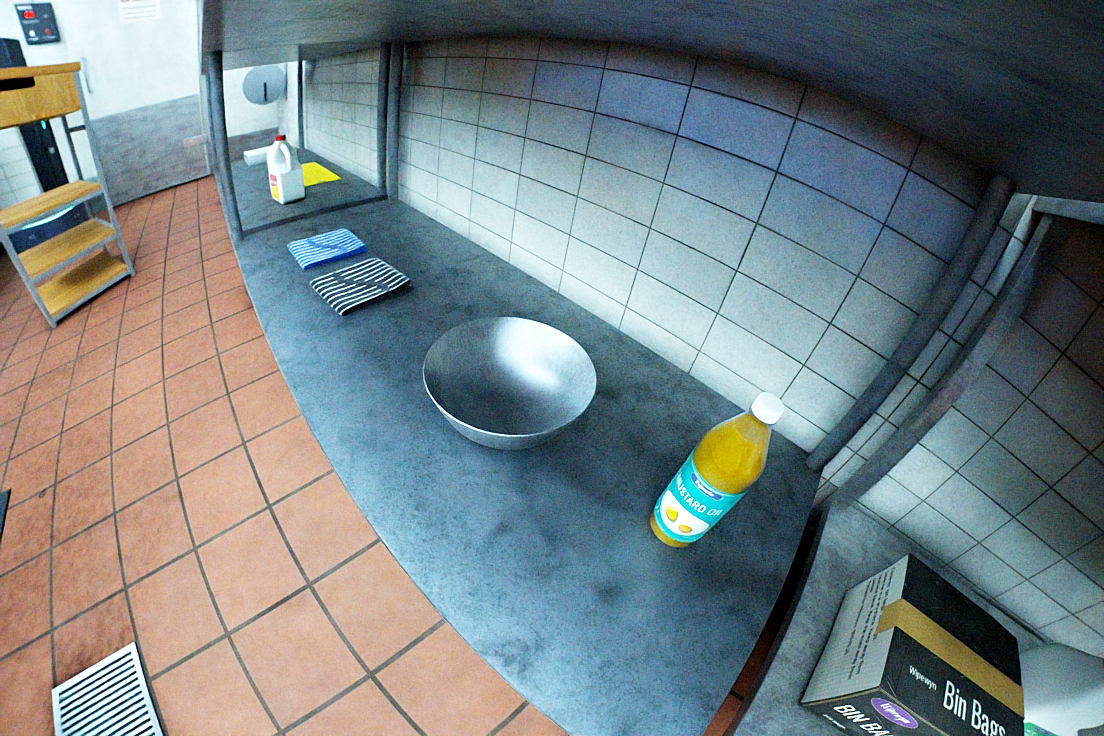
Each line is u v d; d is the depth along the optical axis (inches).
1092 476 10.17
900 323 19.40
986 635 9.90
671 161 26.13
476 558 16.92
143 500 19.05
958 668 8.87
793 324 24.85
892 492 22.79
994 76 4.26
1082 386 10.47
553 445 23.50
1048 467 12.81
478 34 29.83
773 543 19.78
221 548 19.63
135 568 14.81
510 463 21.86
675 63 22.34
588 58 26.29
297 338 26.18
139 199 68.25
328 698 14.70
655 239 29.86
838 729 11.21
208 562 18.33
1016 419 14.48
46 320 27.12
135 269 42.54
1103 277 8.39
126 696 8.29
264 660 14.94
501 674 12.70
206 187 77.65
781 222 22.73
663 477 22.88
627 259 32.43
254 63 47.84
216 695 11.57
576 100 28.86
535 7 16.03
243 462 25.91
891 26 5.36
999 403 15.32
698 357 31.47
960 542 18.81
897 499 22.58
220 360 33.73
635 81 24.90
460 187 43.62
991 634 9.86
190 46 56.86
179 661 11.94
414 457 20.78
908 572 13.91
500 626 14.46
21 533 10.52
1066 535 11.65
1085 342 9.97
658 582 17.34
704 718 11.63
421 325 30.36
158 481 20.99
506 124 34.92
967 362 15.25
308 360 24.70
